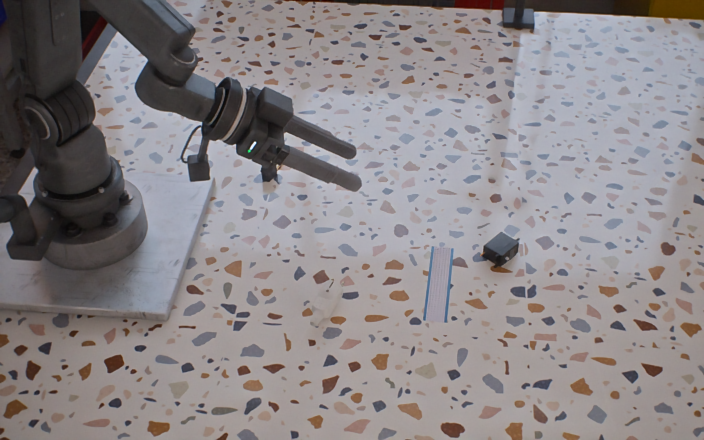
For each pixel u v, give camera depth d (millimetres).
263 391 1016
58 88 1018
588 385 1022
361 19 1669
